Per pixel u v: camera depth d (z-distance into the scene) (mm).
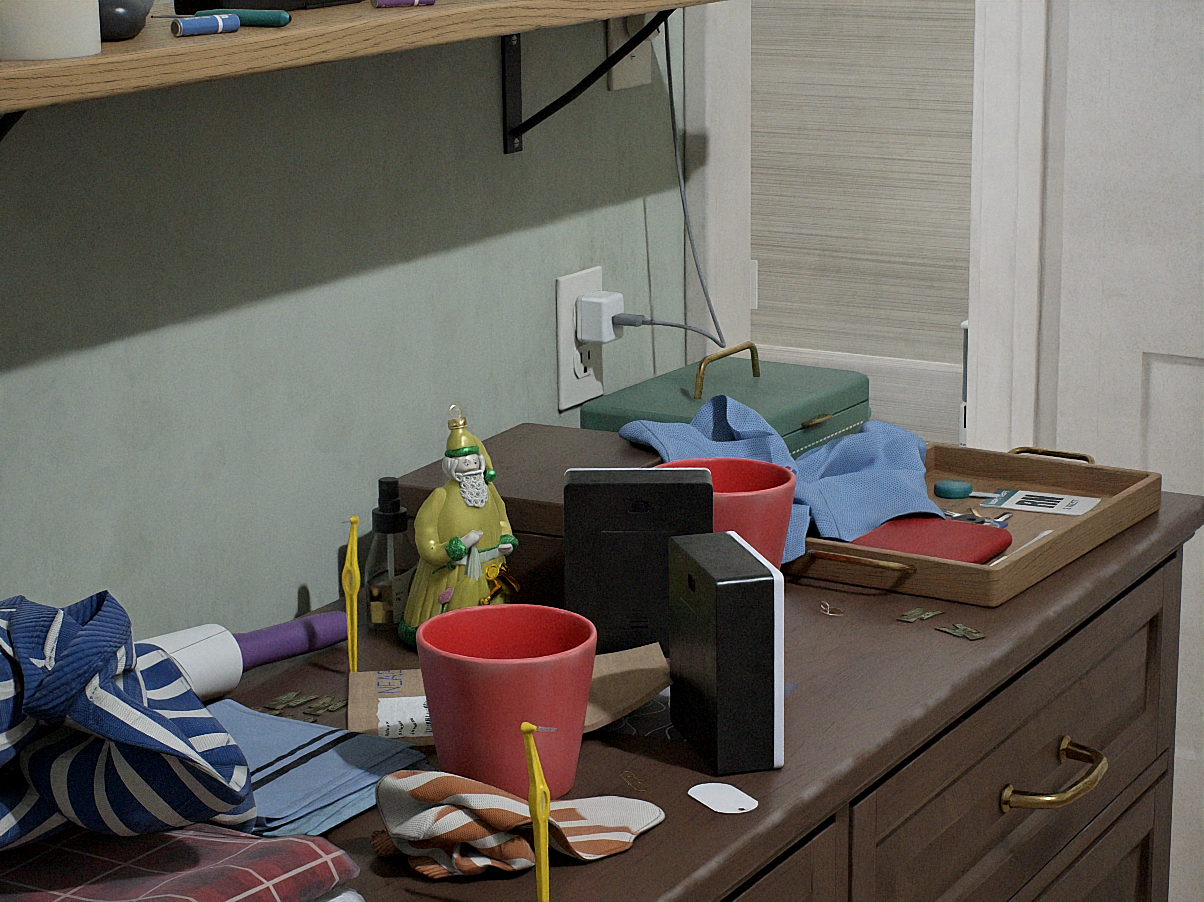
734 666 1567
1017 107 3289
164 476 1799
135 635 1791
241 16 1547
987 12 3282
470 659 1501
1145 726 2168
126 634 1263
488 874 1444
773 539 1874
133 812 1258
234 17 1513
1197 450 3213
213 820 1372
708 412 2105
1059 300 3316
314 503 1955
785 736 1649
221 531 1861
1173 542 2119
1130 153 3180
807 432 2179
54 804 1267
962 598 1909
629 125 2299
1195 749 3303
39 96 1345
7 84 1324
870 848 1686
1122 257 3213
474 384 2128
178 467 1811
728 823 1512
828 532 2021
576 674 1522
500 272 2143
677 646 1644
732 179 2442
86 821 1265
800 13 5933
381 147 1978
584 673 1530
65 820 1279
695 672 1609
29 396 1674
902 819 1732
